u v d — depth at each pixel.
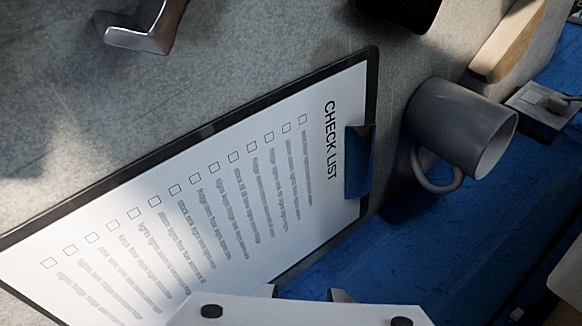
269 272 0.367
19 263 0.184
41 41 0.140
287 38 0.225
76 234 0.199
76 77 0.158
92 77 0.163
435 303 0.374
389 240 0.438
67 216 0.189
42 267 0.195
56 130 0.165
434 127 0.339
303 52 0.240
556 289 0.157
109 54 0.162
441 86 0.344
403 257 0.419
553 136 0.481
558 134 0.489
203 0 0.177
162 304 0.287
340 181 0.354
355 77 0.281
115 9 0.153
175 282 0.282
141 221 0.226
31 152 0.162
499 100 0.542
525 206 0.434
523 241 0.402
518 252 0.394
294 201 0.323
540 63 0.587
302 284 0.417
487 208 0.443
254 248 0.325
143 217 0.226
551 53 0.600
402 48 0.306
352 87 0.286
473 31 0.369
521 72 0.543
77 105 0.166
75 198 0.188
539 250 0.390
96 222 0.204
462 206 0.452
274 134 0.260
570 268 0.144
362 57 0.275
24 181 0.167
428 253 0.416
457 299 0.372
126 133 0.192
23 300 0.199
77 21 0.145
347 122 0.308
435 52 0.343
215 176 0.247
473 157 0.312
